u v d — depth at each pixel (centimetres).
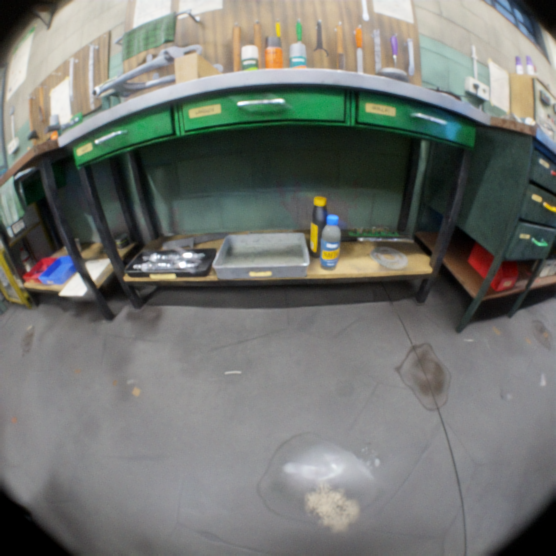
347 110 48.1
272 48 53.6
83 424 41.1
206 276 80.3
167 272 77.8
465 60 52.4
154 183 97.8
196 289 104.7
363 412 53.6
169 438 46.2
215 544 20.3
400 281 104.3
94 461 31.6
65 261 92.3
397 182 98.1
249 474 39.8
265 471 40.7
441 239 71.7
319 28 53.7
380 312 87.8
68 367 58.5
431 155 84.3
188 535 21.1
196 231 114.5
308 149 91.2
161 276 78.9
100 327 80.3
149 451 41.1
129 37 42.3
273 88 44.3
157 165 92.6
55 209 51.1
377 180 98.2
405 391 57.0
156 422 49.8
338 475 38.6
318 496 34.0
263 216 110.0
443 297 91.5
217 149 90.3
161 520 23.1
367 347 73.8
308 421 53.1
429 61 59.3
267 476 39.5
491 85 55.7
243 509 30.9
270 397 60.2
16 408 29.0
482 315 77.6
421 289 87.2
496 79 51.8
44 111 56.7
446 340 70.7
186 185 99.6
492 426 35.9
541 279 64.1
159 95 40.5
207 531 23.6
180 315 89.8
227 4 47.0
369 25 52.4
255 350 75.4
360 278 81.2
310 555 18.4
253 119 49.0
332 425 51.4
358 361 69.3
